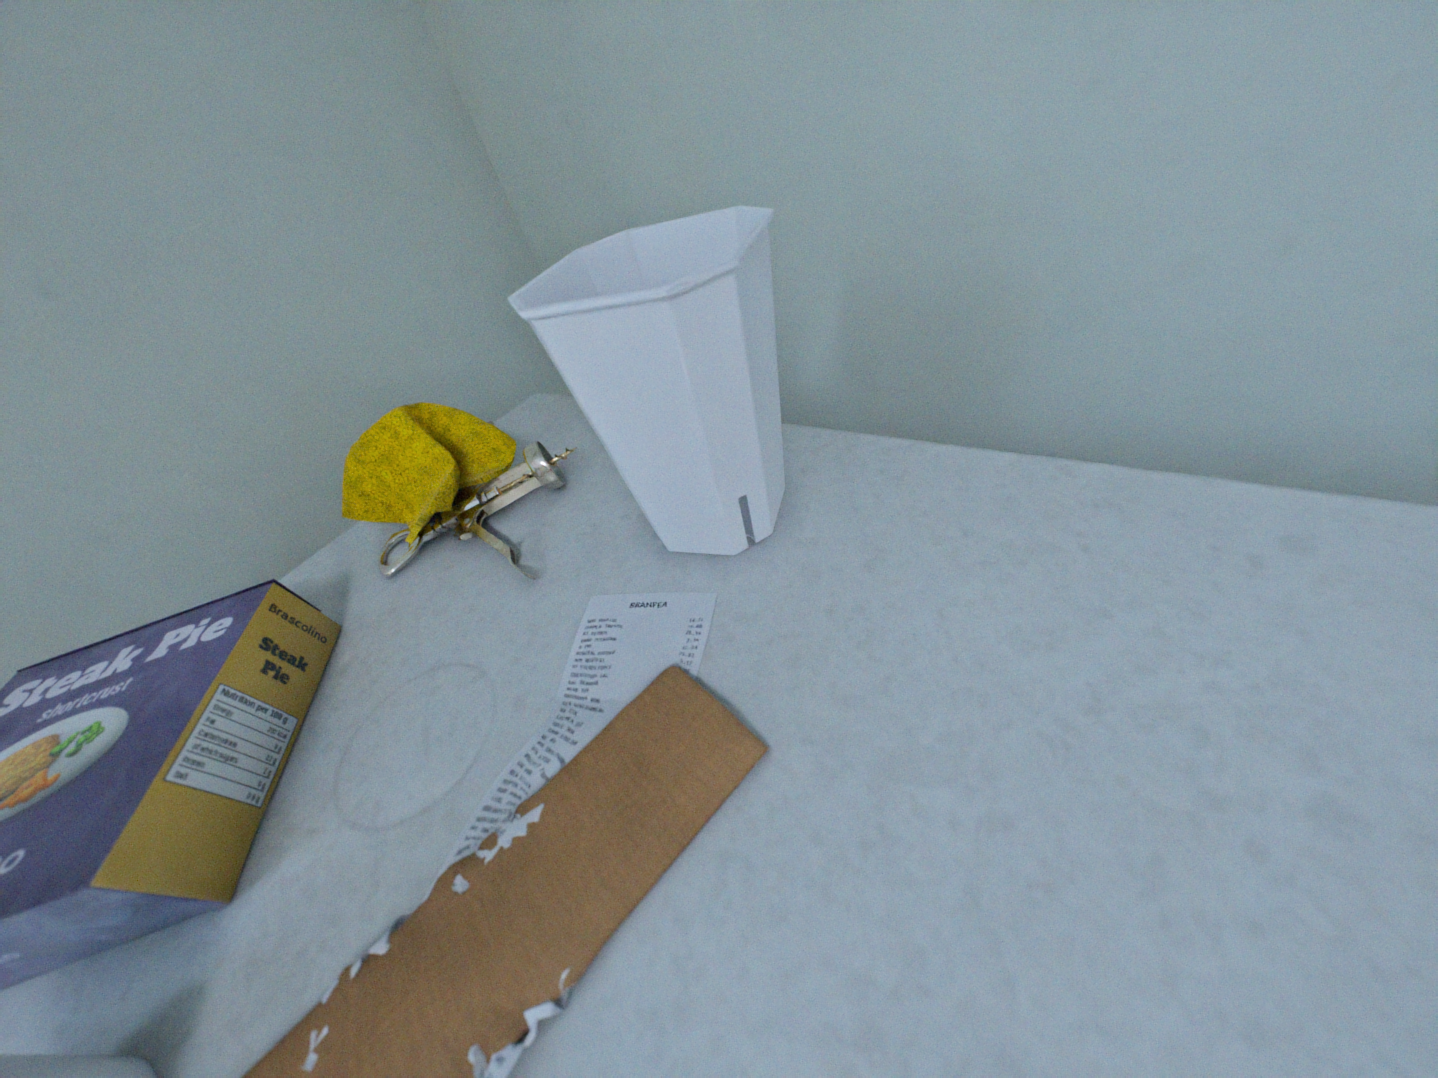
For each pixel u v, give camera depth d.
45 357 0.271
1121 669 0.175
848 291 0.356
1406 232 0.211
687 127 0.333
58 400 0.279
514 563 0.292
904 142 0.278
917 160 0.281
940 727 0.175
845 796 0.166
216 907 0.187
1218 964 0.121
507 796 0.193
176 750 0.189
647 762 0.183
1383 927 0.119
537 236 0.476
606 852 0.164
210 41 0.291
